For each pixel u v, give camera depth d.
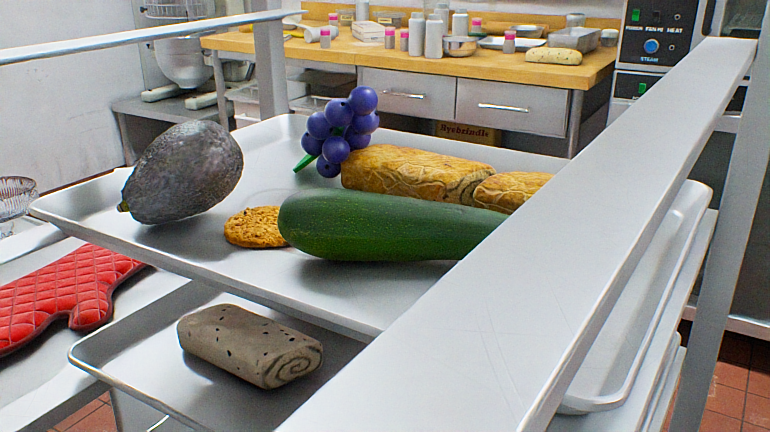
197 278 0.436
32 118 3.066
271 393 0.552
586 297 0.150
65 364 0.717
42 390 0.560
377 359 0.129
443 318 0.142
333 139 0.565
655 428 0.512
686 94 0.333
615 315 0.400
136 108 3.301
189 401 0.543
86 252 0.907
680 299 0.419
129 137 3.483
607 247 0.174
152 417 1.221
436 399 0.118
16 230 1.042
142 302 0.836
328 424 0.112
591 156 0.243
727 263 0.539
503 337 0.136
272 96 0.744
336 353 0.603
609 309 0.160
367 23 2.726
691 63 0.409
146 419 1.219
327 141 0.566
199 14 3.492
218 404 0.540
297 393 0.552
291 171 0.645
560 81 2.056
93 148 3.381
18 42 2.935
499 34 2.784
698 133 0.270
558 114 2.112
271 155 0.692
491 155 0.628
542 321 0.141
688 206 0.535
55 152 3.203
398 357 0.130
